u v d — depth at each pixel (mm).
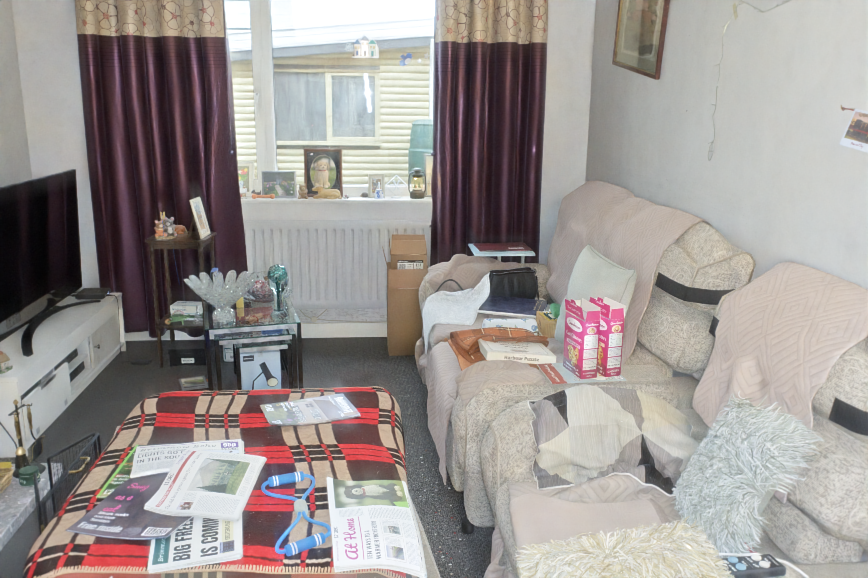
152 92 4401
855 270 2142
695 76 3169
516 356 2701
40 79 4354
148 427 2409
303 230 4592
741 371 1934
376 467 2176
